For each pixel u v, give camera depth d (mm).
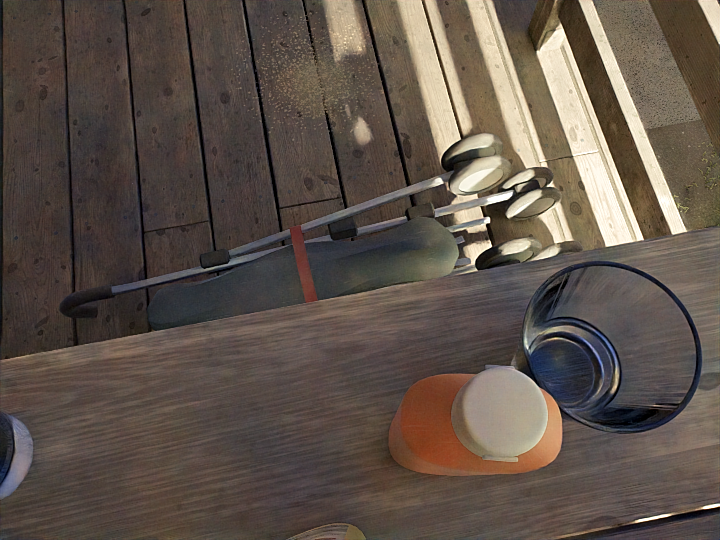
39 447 418
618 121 1172
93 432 421
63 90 1426
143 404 427
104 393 430
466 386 232
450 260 1148
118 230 1301
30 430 422
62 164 1357
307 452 415
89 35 1480
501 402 227
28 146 1374
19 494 407
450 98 1430
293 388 430
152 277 1264
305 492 406
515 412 226
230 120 1395
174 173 1348
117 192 1332
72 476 411
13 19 1497
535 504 402
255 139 1377
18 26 1490
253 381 432
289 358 437
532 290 453
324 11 1501
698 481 407
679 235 468
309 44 1467
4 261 1278
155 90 1424
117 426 422
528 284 455
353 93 1418
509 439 223
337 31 1480
